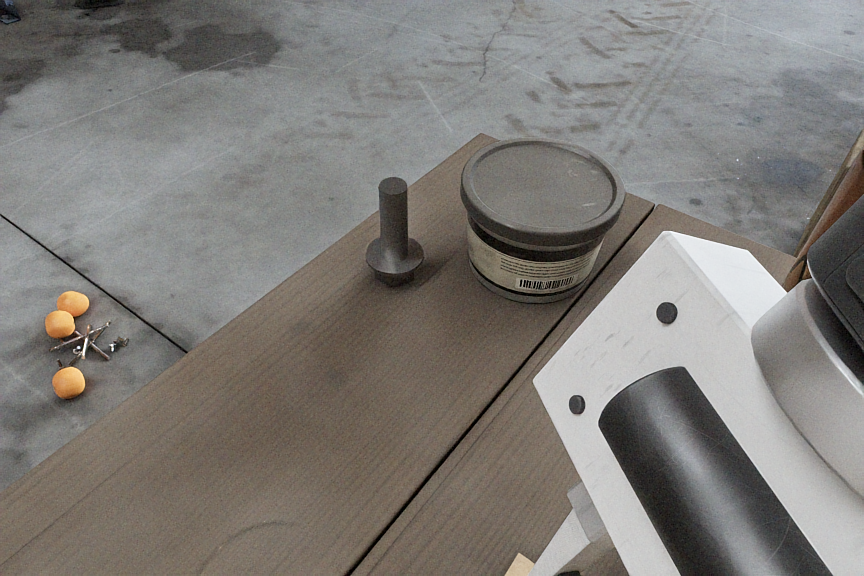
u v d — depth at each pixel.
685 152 1.938
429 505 0.292
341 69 2.270
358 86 2.187
